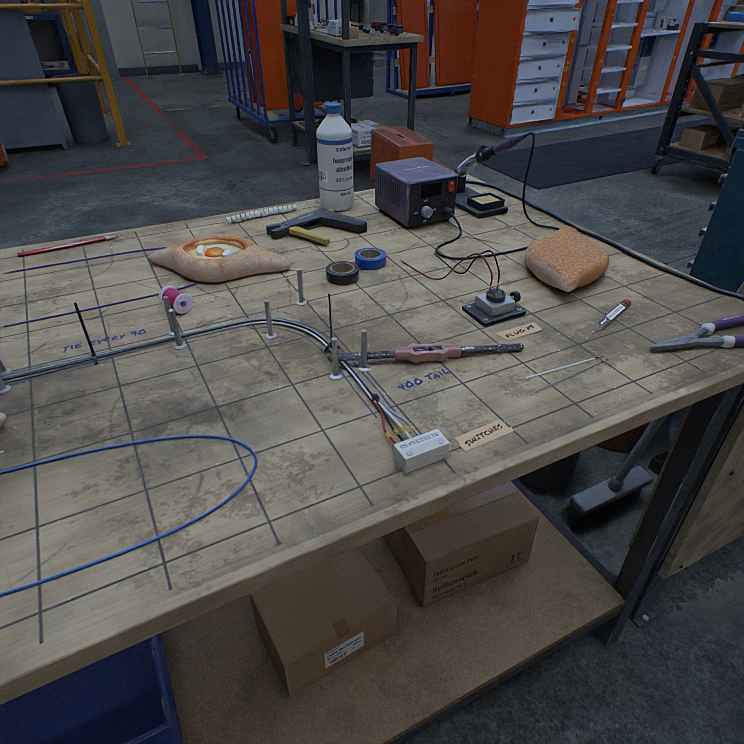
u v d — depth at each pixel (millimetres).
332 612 1077
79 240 1110
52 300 914
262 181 4200
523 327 844
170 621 486
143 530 545
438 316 874
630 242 3273
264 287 952
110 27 7478
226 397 711
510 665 1117
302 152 4834
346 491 584
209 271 946
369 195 1327
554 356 784
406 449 603
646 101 5901
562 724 1216
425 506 576
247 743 1009
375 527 554
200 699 1068
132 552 525
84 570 511
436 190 1129
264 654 1135
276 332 836
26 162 4540
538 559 1312
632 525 1637
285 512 562
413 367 763
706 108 3962
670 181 4152
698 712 1239
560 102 5292
